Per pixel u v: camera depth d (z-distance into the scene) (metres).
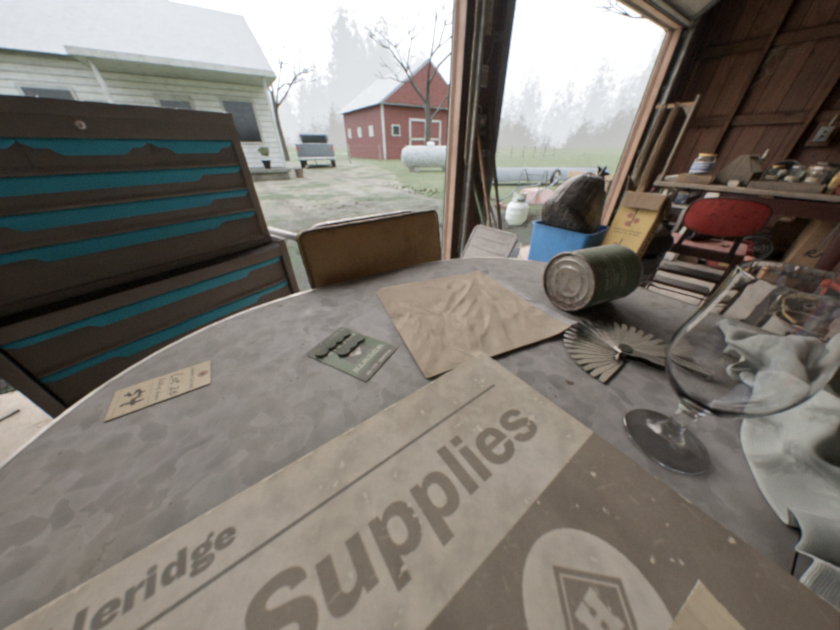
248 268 0.794
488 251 1.948
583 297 0.422
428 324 0.419
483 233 2.002
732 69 2.926
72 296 0.562
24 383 0.504
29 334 0.493
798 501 0.210
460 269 0.619
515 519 0.178
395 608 0.143
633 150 3.338
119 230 0.590
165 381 0.319
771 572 0.155
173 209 0.655
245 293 0.812
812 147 2.669
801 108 2.655
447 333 0.399
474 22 1.545
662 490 0.193
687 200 2.838
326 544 0.167
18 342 0.487
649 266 1.527
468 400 0.262
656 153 2.619
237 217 0.778
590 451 0.218
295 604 0.144
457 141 1.831
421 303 0.475
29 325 0.490
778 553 0.185
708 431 0.265
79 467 0.234
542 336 0.392
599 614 0.141
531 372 0.335
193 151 0.653
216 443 0.254
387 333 0.405
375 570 0.156
